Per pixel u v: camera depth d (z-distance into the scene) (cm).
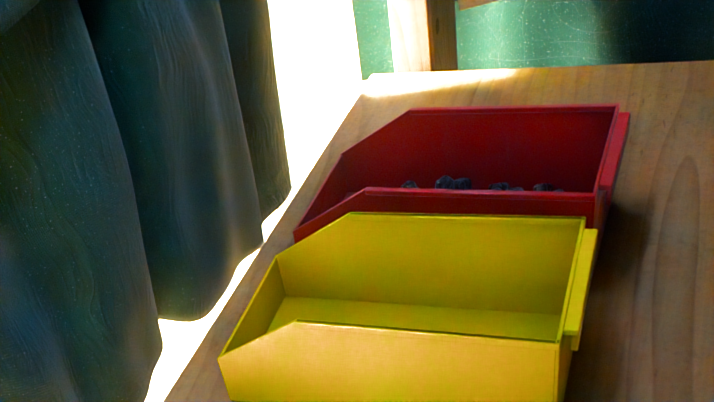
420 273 53.5
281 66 119.4
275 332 47.7
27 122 49.9
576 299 41.9
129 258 59.6
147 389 66.0
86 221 55.2
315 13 130.4
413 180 64.0
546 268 49.4
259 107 78.9
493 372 43.1
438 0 77.8
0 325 50.9
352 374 47.5
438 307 54.7
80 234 55.3
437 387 45.5
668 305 50.1
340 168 65.2
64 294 57.6
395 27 78.3
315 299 58.6
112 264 57.9
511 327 51.7
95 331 59.6
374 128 74.2
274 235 66.2
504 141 58.6
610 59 87.5
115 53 57.2
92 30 55.8
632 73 69.7
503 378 43.1
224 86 70.2
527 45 90.4
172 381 76.5
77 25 50.6
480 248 50.3
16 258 54.1
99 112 53.7
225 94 70.5
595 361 48.4
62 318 58.5
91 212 55.2
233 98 71.6
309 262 56.6
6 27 41.5
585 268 43.4
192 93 64.2
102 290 58.2
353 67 113.4
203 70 64.9
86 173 54.1
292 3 135.9
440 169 62.3
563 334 41.4
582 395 46.9
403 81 79.2
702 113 63.1
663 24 83.9
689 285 50.8
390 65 99.6
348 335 45.5
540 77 73.1
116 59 57.4
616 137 51.0
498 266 50.7
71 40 50.4
